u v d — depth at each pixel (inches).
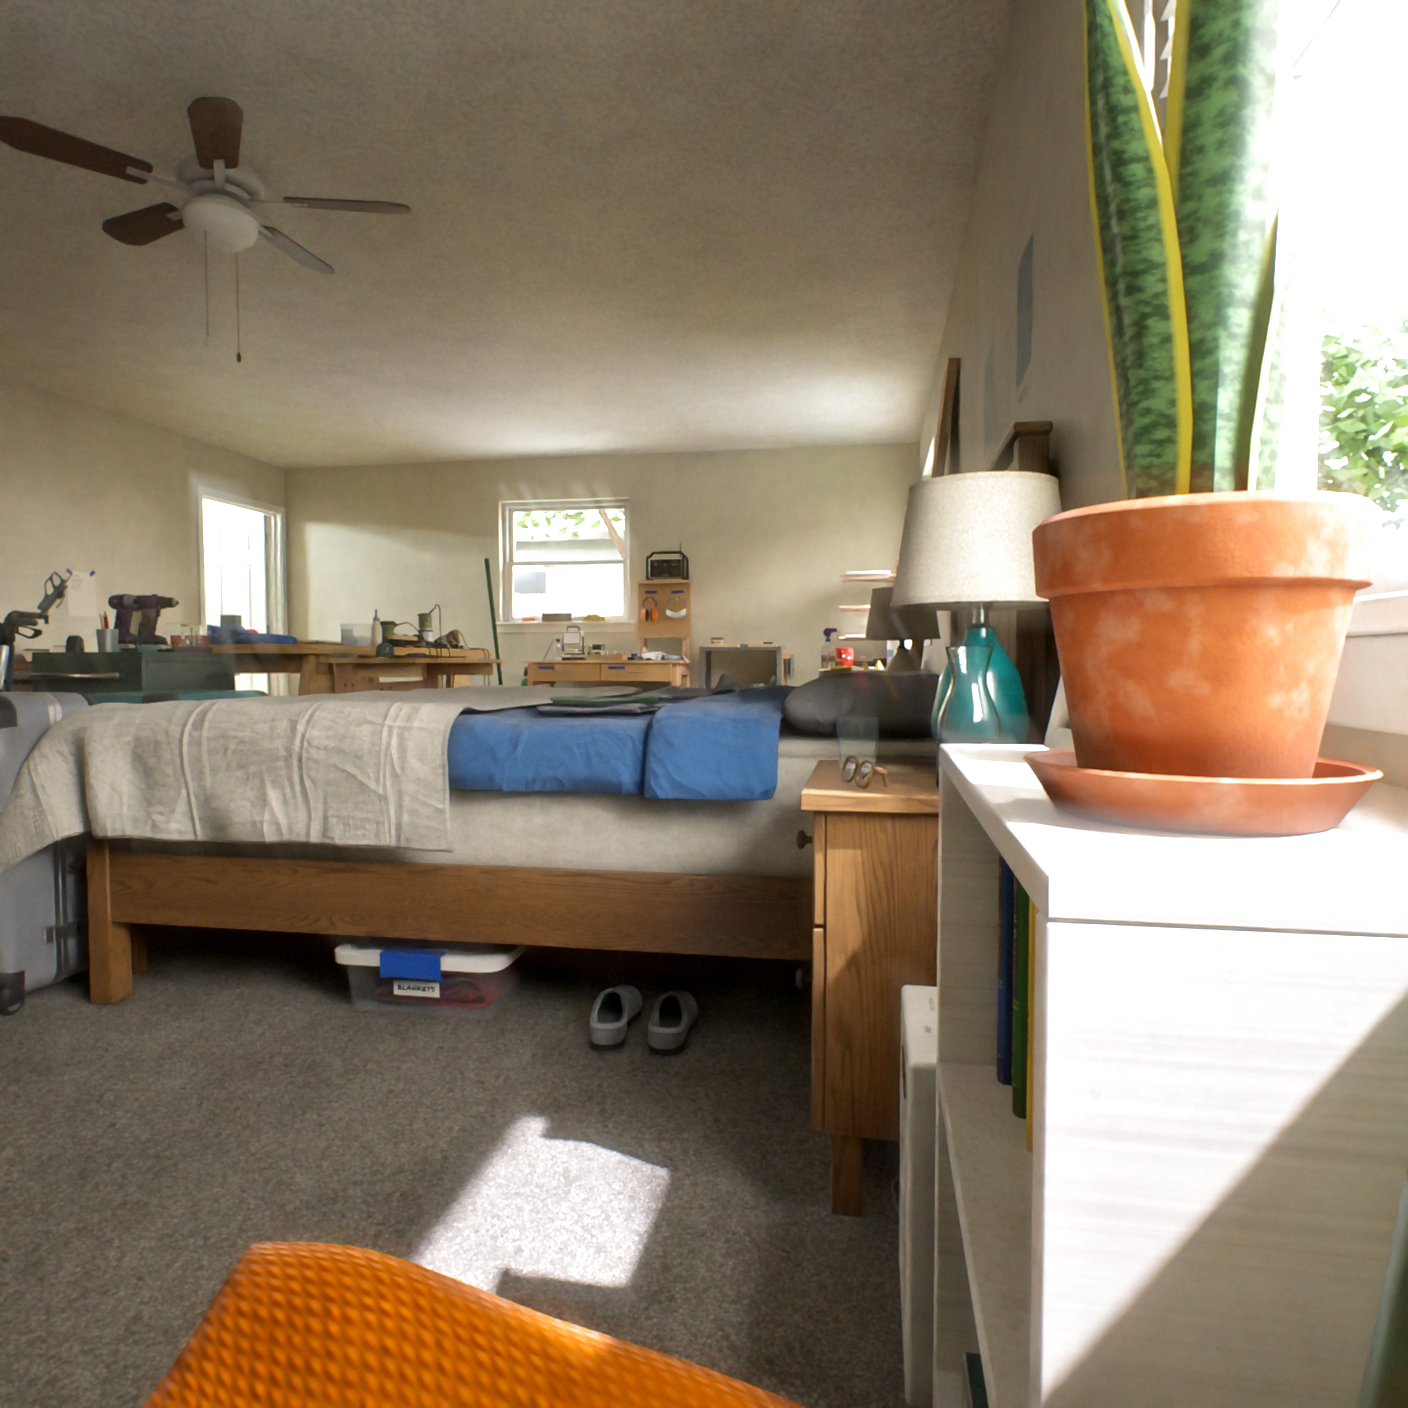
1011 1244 24.04
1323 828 16.66
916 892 50.30
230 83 106.21
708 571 291.41
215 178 107.50
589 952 99.70
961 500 54.55
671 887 74.80
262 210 135.96
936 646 199.87
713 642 285.98
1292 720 16.61
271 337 188.88
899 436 271.56
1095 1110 13.73
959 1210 26.28
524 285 162.98
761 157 121.80
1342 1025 13.09
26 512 219.58
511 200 133.07
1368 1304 13.17
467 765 75.05
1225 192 16.92
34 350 196.63
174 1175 56.29
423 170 124.96
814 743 74.50
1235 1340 13.51
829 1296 45.49
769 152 120.61
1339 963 13.06
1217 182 16.99
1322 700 16.93
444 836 75.12
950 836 34.72
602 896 75.86
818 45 99.73
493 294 166.95
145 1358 41.46
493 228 141.63
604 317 178.07
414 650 194.00
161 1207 52.97
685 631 287.82
